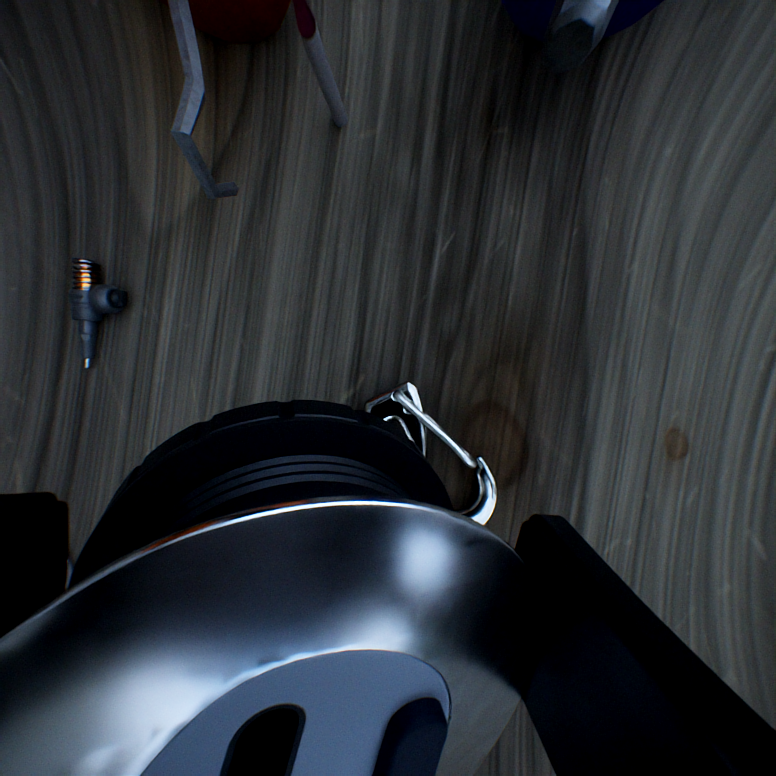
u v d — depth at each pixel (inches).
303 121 6.93
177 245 7.32
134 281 7.47
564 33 4.85
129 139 7.41
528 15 6.02
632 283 6.18
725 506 6.05
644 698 2.02
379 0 6.71
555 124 6.32
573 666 2.44
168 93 7.28
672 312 6.10
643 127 6.15
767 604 6.04
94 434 7.64
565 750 2.53
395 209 6.72
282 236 7.02
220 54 7.13
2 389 7.86
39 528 2.42
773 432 5.96
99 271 7.57
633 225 6.17
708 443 6.06
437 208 6.61
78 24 7.43
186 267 7.30
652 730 2.00
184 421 7.35
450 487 6.64
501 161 6.45
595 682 2.28
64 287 7.67
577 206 6.28
